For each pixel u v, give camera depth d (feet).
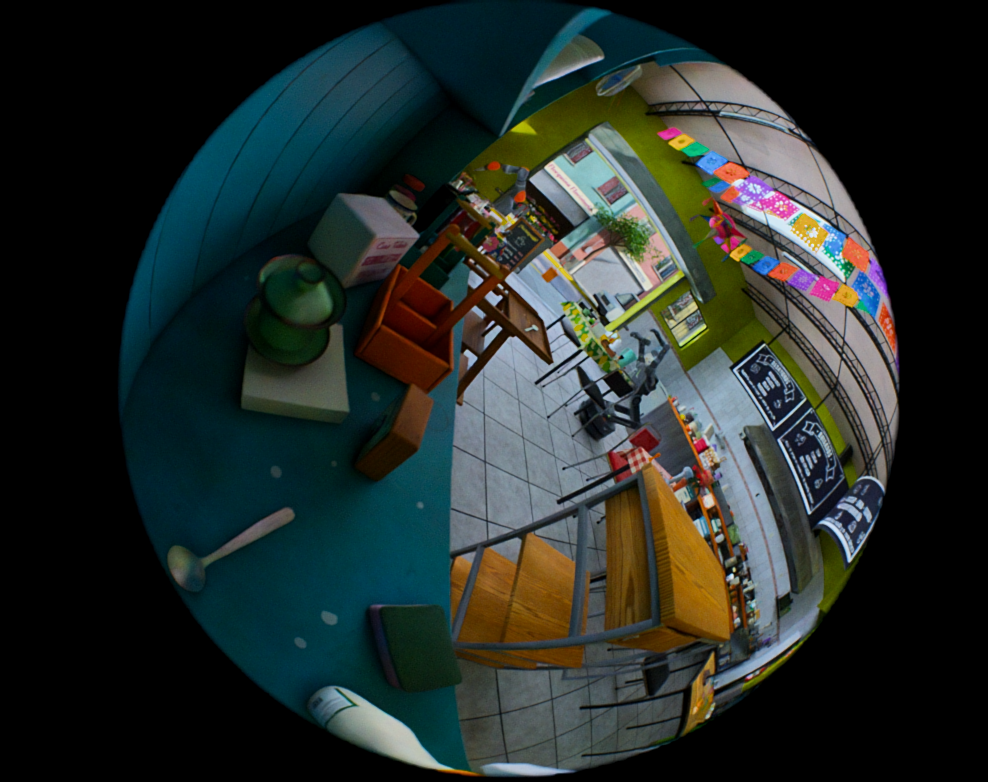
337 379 0.955
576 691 3.318
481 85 0.675
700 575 2.120
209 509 0.398
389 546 0.832
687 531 2.483
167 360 0.400
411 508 0.996
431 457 1.221
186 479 0.363
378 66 0.442
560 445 9.092
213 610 0.182
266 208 0.774
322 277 0.731
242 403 0.640
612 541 2.372
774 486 11.011
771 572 9.408
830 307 6.806
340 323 1.212
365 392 1.136
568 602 3.032
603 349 9.436
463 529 4.629
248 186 0.501
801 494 7.886
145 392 0.267
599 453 11.231
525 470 6.978
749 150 5.520
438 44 0.333
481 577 3.288
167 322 0.403
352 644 0.491
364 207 1.200
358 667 0.437
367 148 1.287
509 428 7.516
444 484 1.186
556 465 8.207
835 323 6.848
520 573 2.862
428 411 0.950
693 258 14.813
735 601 6.319
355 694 0.317
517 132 11.095
